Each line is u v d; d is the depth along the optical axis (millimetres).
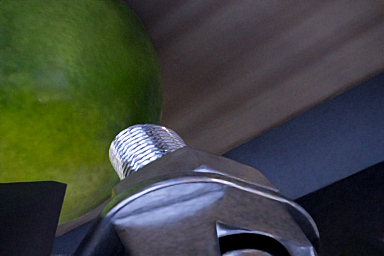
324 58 142
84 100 100
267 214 58
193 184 58
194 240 52
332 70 145
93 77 101
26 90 95
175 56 147
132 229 55
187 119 161
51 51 97
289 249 57
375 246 66
